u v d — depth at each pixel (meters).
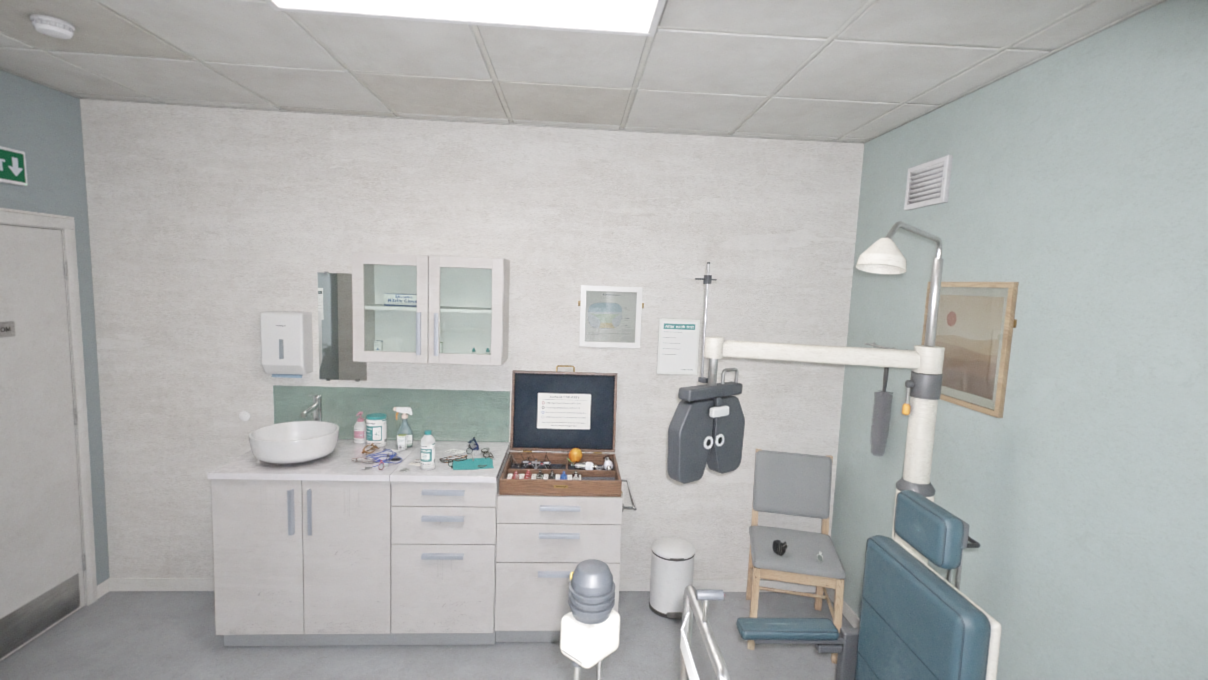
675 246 3.268
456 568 2.806
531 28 1.864
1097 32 1.823
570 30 1.867
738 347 2.094
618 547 2.862
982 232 2.299
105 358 3.161
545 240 3.222
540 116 2.961
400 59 2.255
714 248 3.282
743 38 1.943
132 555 3.291
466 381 3.287
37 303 2.808
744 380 3.380
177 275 3.133
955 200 2.467
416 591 2.807
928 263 2.637
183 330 3.167
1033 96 2.071
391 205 3.154
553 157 3.174
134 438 3.218
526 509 2.813
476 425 3.319
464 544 2.801
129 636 2.908
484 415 3.315
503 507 2.805
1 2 1.926
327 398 3.253
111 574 3.296
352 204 3.142
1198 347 1.508
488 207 3.184
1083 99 1.869
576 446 3.290
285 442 2.721
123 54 2.356
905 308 2.806
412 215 3.166
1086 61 1.864
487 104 2.792
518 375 3.266
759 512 3.478
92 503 3.160
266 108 3.028
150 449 3.230
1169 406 1.574
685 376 3.357
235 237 3.127
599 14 1.753
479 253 3.210
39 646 2.818
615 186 3.211
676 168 3.219
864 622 1.766
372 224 3.160
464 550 2.798
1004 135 2.201
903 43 1.953
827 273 3.335
